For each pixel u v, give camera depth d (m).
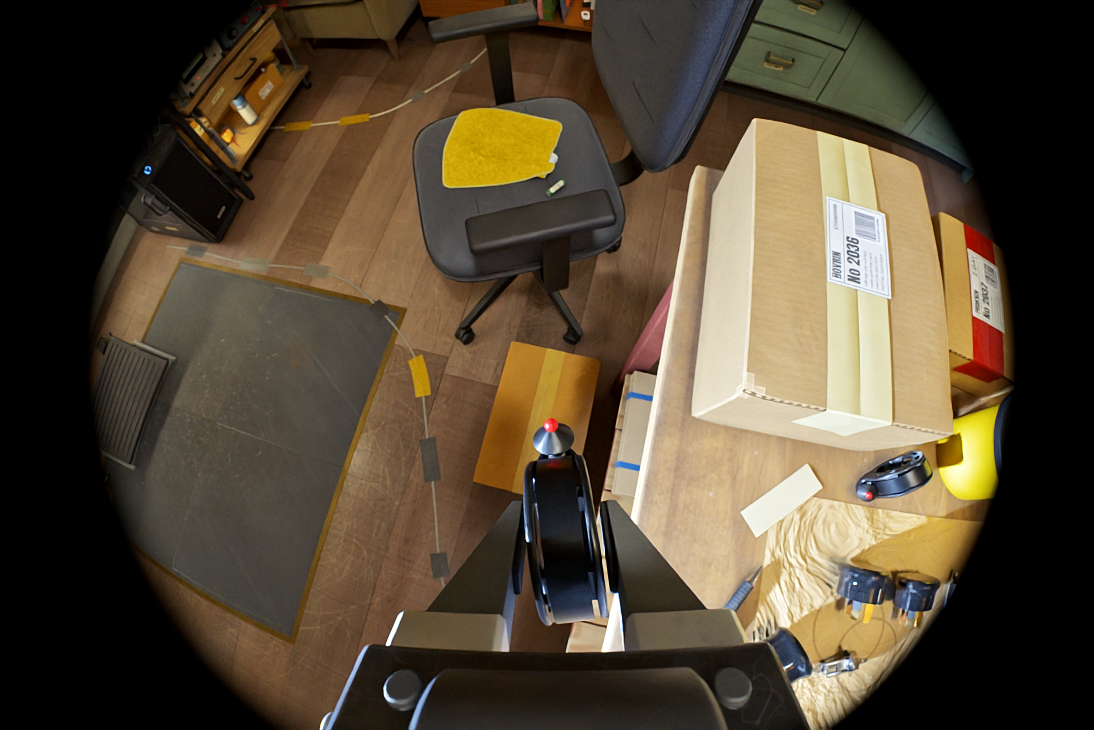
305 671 0.997
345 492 1.150
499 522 0.122
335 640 1.026
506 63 0.918
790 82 1.409
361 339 1.291
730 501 0.324
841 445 0.321
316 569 1.084
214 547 1.098
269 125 1.495
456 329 1.296
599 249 0.875
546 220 0.638
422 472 1.165
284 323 1.313
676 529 0.319
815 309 0.261
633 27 0.633
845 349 0.252
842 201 0.286
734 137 1.522
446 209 0.869
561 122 0.942
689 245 0.395
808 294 0.264
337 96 1.634
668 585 0.093
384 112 1.588
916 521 0.312
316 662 1.006
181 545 1.096
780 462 0.332
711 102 0.583
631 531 0.116
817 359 0.250
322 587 1.070
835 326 0.256
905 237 0.278
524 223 0.637
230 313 1.330
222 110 1.256
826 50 1.235
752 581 0.297
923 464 0.282
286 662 1.003
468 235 0.637
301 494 1.148
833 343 0.253
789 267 0.270
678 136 0.623
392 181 1.478
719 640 0.074
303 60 1.729
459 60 1.678
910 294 0.263
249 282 1.365
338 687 0.987
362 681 0.058
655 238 1.385
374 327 1.303
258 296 1.347
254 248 1.407
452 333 1.292
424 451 1.182
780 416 0.276
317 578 1.077
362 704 0.054
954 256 0.326
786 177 0.293
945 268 0.322
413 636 0.077
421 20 1.784
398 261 1.374
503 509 1.132
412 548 1.103
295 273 1.369
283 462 1.177
